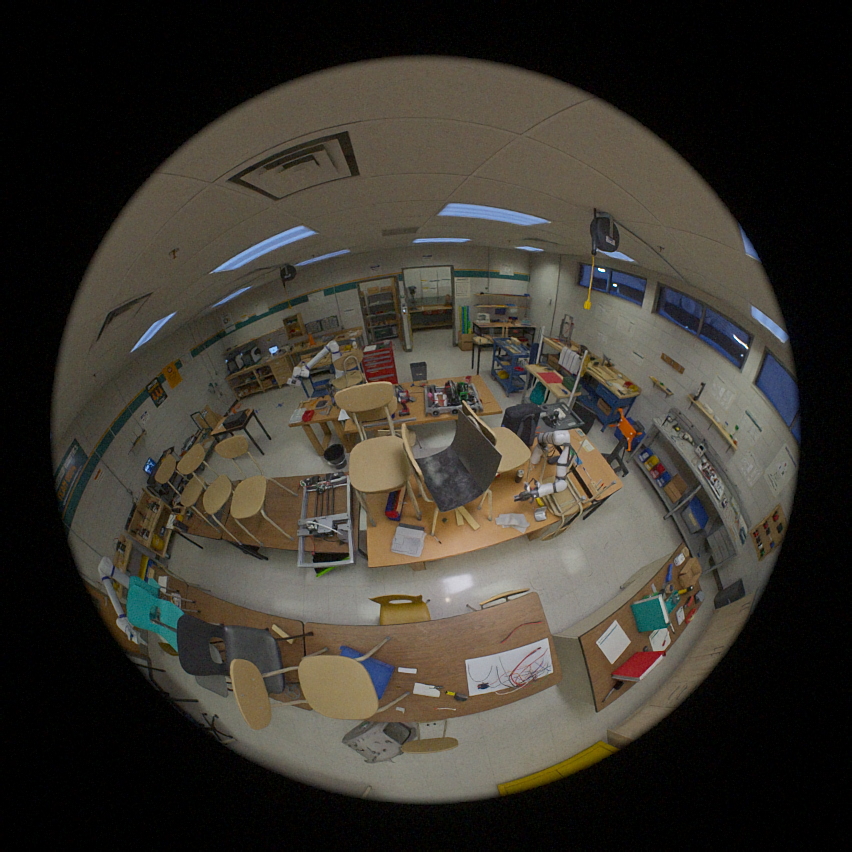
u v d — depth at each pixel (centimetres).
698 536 90.3
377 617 141.0
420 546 129.2
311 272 367.3
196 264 61.0
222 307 336.4
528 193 71.9
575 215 84.1
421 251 385.8
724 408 73.8
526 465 172.4
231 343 413.8
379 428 228.8
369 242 264.3
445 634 84.5
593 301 282.6
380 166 47.4
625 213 42.1
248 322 396.1
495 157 37.3
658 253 66.0
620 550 147.5
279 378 474.1
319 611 140.1
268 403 442.4
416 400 257.1
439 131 22.1
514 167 43.3
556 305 395.0
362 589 162.0
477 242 336.8
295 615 132.1
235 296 310.3
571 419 211.0
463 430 120.5
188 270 59.3
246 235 72.0
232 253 87.6
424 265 411.6
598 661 43.3
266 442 332.0
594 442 272.8
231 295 270.2
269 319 412.7
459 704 46.1
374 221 150.0
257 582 151.2
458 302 489.0
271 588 149.7
